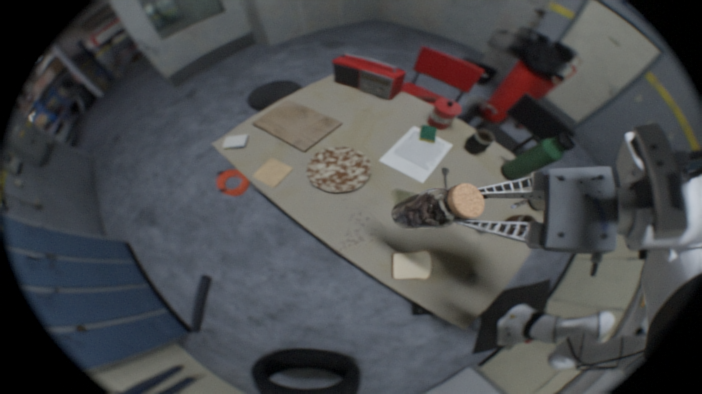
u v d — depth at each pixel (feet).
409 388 2.634
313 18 7.080
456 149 2.306
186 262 3.827
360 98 2.594
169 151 5.034
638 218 0.205
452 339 3.278
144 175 4.702
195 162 4.871
